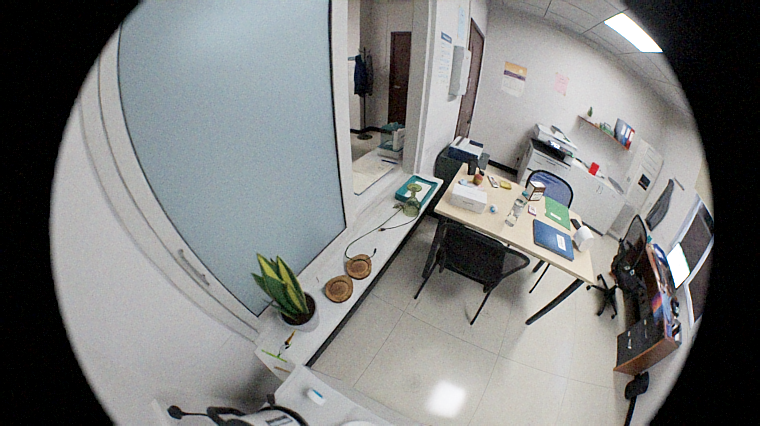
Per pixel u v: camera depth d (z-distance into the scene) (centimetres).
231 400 50.3
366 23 235.5
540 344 115.2
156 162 21.7
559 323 124.6
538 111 214.1
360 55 251.1
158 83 14.1
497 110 252.7
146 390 13.0
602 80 109.9
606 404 47.7
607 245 188.2
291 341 64.8
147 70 9.9
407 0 186.7
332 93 55.0
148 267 22.0
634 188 136.5
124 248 16.1
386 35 249.9
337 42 44.1
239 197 44.5
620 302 121.0
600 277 145.9
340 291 79.7
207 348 39.5
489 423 79.5
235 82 29.4
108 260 12.2
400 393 101.8
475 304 146.3
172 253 30.2
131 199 17.6
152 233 23.6
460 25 97.3
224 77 26.5
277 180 53.7
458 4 79.0
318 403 37.8
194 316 34.8
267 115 41.3
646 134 90.2
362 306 146.1
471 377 106.3
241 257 51.3
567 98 171.0
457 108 173.5
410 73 101.6
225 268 47.0
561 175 198.8
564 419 61.2
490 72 219.0
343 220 94.3
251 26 23.1
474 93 225.8
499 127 268.2
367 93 341.1
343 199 86.2
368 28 246.3
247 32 23.5
